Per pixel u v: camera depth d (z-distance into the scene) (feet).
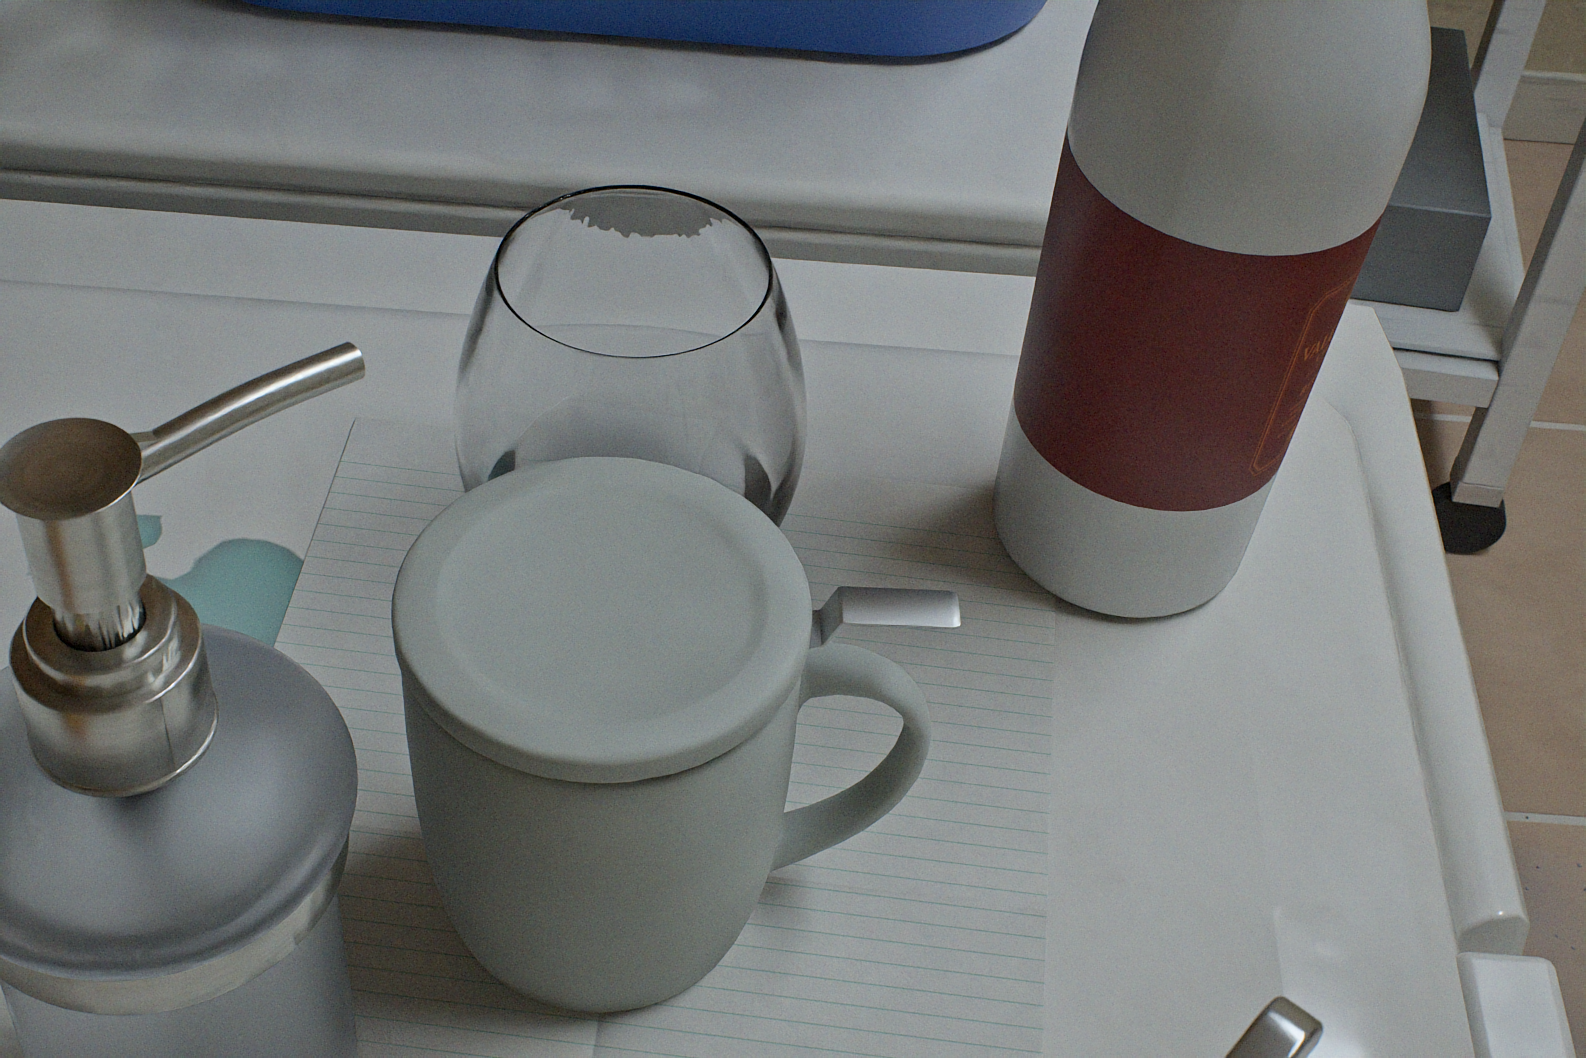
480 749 1.506
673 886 1.609
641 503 1.658
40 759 1.362
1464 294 6.146
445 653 1.540
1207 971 1.815
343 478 2.148
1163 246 1.768
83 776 1.347
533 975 1.697
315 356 1.330
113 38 2.742
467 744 1.511
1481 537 6.496
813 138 2.682
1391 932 1.860
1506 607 6.418
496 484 1.659
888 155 2.666
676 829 1.560
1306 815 1.937
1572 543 6.618
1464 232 5.999
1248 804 1.938
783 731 1.596
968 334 2.444
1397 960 1.840
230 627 2.012
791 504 2.159
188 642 1.349
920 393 2.293
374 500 2.130
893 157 2.664
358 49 2.756
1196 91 1.677
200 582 2.048
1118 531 1.991
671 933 1.656
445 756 1.551
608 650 1.555
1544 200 7.814
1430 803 1.993
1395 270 6.115
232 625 2.014
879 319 2.453
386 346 2.296
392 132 2.641
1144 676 2.035
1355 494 2.239
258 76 2.704
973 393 2.298
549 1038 1.733
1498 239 6.437
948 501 2.175
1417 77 1.709
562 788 1.511
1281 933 1.846
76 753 1.332
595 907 1.606
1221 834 1.914
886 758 1.765
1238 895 1.870
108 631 1.304
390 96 2.691
